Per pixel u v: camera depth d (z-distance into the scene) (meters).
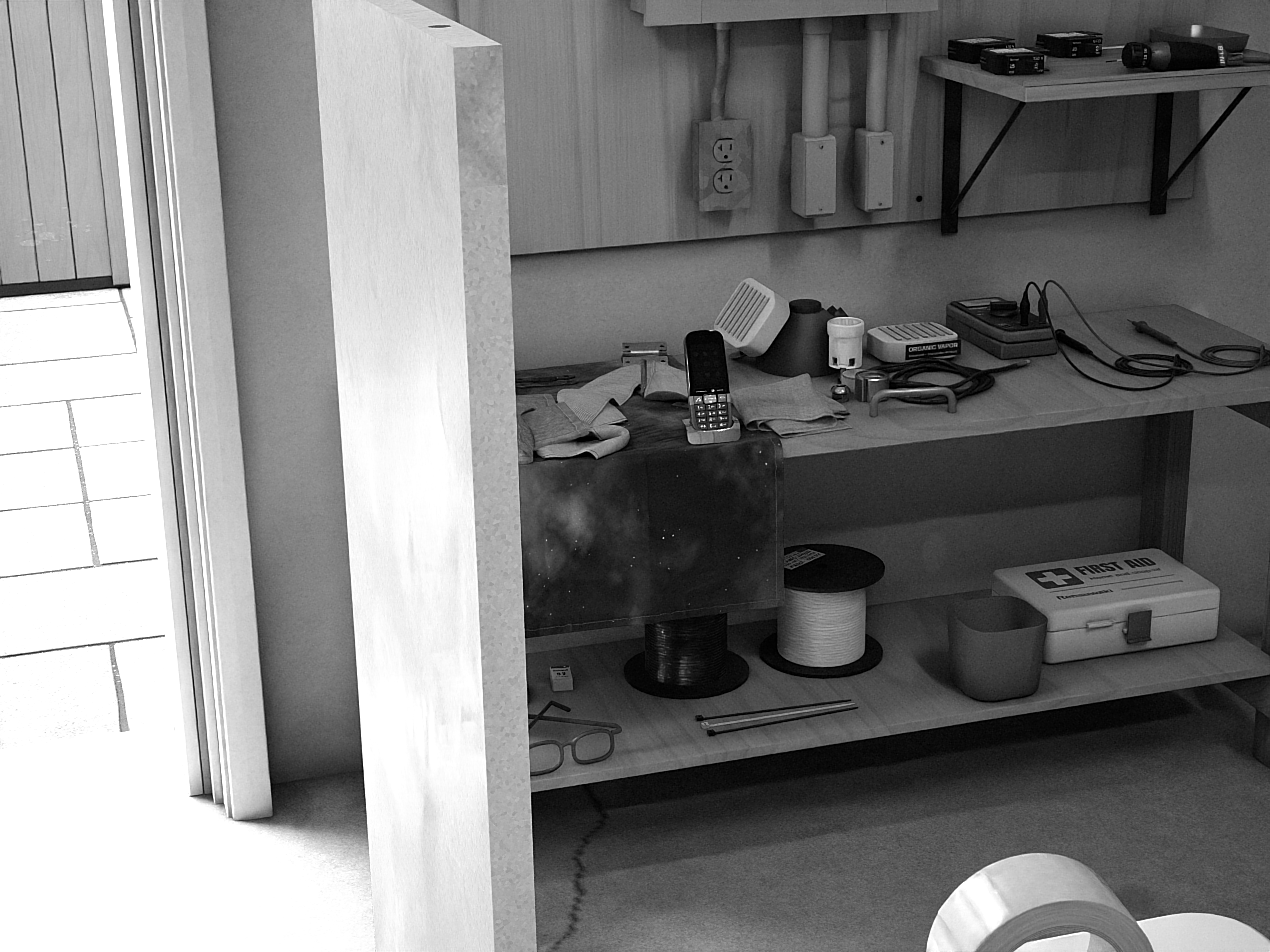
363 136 0.836
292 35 2.487
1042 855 1.106
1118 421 3.003
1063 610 2.694
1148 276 2.944
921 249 2.824
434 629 0.807
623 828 2.646
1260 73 2.533
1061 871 1.091
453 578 0.756
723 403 2.371
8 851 2.618
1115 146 2.844
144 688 3.081
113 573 3.528
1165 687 2.662
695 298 2.747
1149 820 2.641
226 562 2.570
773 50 2.654
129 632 3.282
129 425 4.331
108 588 3.462
